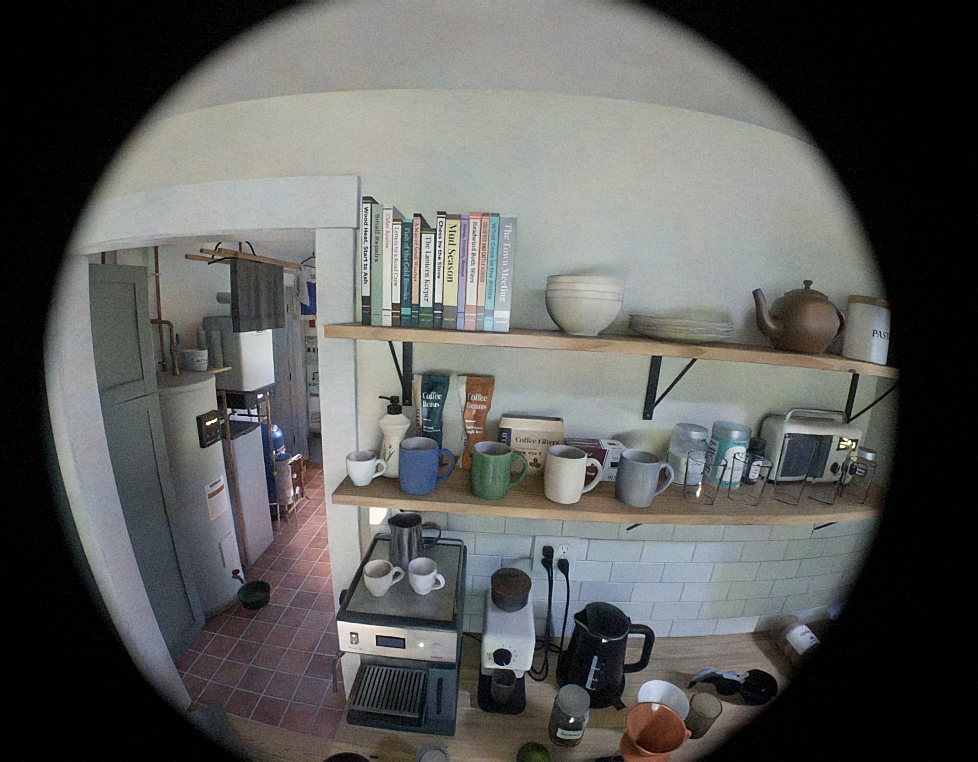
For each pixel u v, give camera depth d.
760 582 0.990
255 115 0.777
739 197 0.772
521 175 0.789
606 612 0.878
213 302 2.648
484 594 1.030
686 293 0.829
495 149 0.779
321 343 0.876
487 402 0.824
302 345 4.111
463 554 0.910
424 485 0.725
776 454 0.807
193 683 1.564
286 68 0.653
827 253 0.784
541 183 0.791
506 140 0.773
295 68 0.656
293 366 4.120
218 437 1.997
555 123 0.760
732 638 1.023
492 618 0.841
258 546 2.609
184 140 0.792
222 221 0.814
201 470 1.911
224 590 2.097
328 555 2.720
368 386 0.915
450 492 0.751
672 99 0.705
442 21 0.532
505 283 0.665
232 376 2.627
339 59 0.638
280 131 0.785
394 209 0.656
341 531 0.992
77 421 1.017
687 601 1.014
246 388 2.678
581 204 0.797
